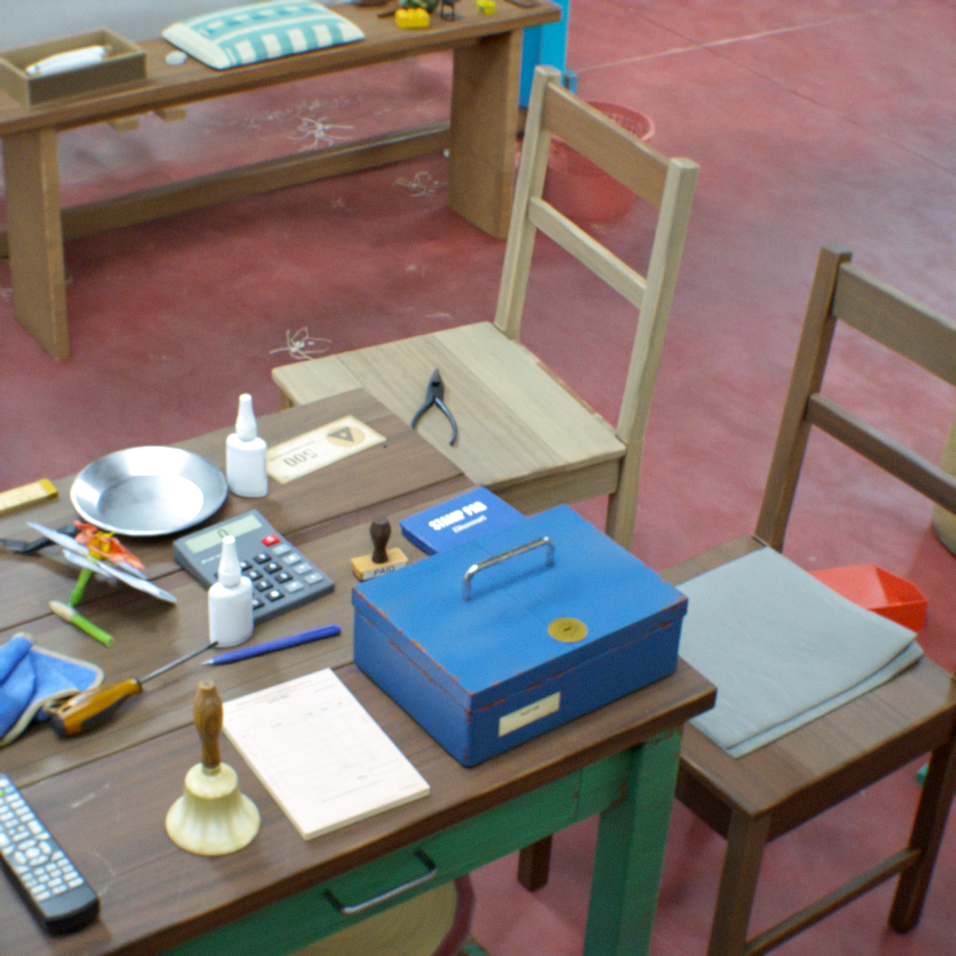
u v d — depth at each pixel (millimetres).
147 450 2096
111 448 3534
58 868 1555
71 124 3646
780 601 2469
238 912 1580
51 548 1968
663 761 1874
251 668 1823
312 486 2089
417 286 4132
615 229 4422
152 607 1894
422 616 1757
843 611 2452
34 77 3454
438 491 2094
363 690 1804
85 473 2051
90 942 1516
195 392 3717
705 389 3825
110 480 2067
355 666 1833
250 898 1580
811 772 2201
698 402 3781
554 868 2681
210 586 1914
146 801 1660
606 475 2810
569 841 2729
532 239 2983
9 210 3776
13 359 3791
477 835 1775
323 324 3970
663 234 2631
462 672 1691
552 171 4428
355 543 2004
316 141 4761
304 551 1988
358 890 1711
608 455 2769
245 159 4655
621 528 2875
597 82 5205
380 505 2066
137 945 1526
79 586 1867
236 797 1615
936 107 5212
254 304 4029
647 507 3459
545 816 1825
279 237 4301
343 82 5112
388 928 2084
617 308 4094
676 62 5373
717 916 2275
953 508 2318
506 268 3017
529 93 4794
